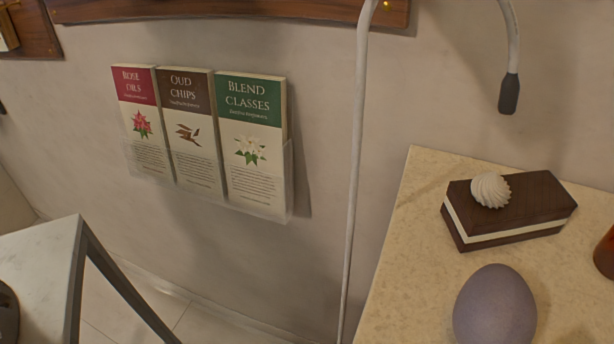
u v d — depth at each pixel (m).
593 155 0.308
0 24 0.488
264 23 0.367
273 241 0.664
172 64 0.459
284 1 0.325
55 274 0.391
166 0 0.371
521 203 0.262
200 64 0.441
